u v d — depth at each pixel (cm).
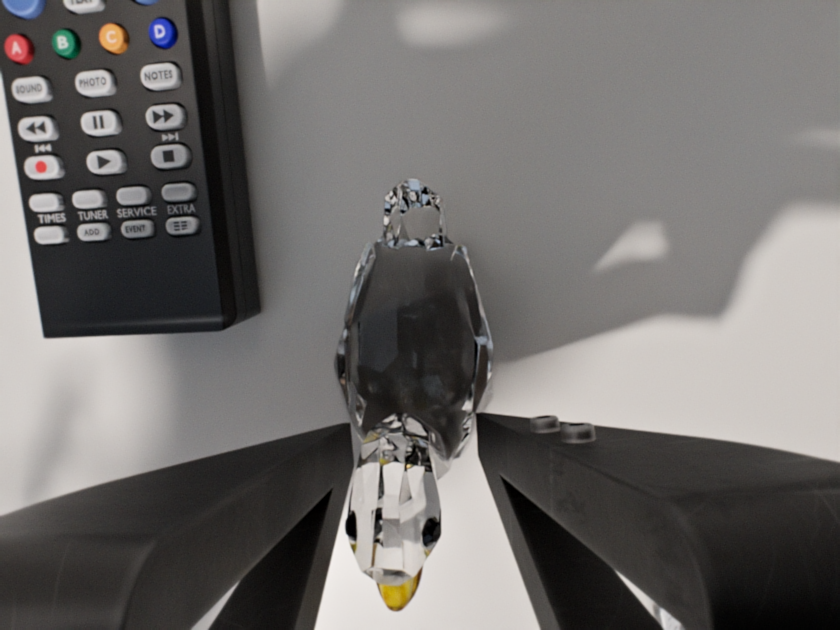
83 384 15.2
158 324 12.4
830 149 12.3
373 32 13.0
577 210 13.1
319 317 14.1
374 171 13.5
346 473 11.1
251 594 8.1
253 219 14.0
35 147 12.1
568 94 12.7
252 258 13.5
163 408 15.0
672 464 5.5
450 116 13.1
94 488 6.2
